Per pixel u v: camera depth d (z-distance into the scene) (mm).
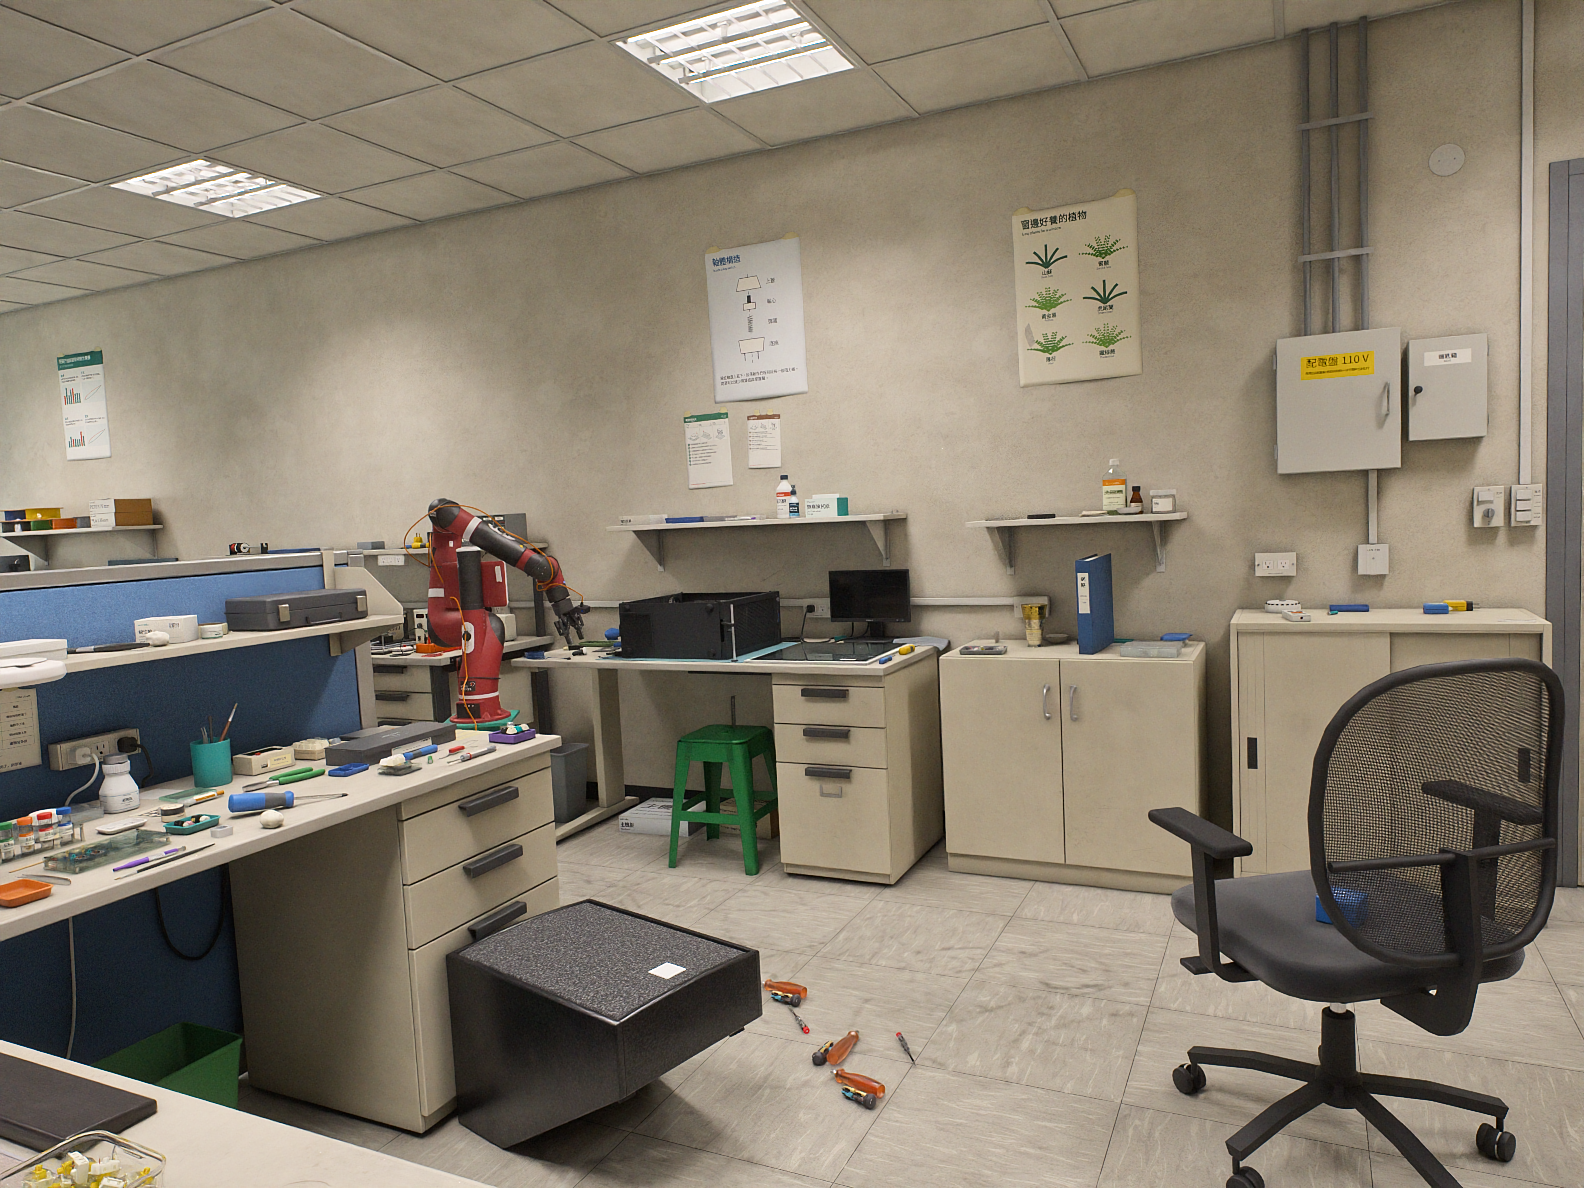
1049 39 3243
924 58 3337
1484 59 3097
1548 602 3145
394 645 4648
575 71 3311
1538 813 1735
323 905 2218
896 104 3707
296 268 5229
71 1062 1034
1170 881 3281
